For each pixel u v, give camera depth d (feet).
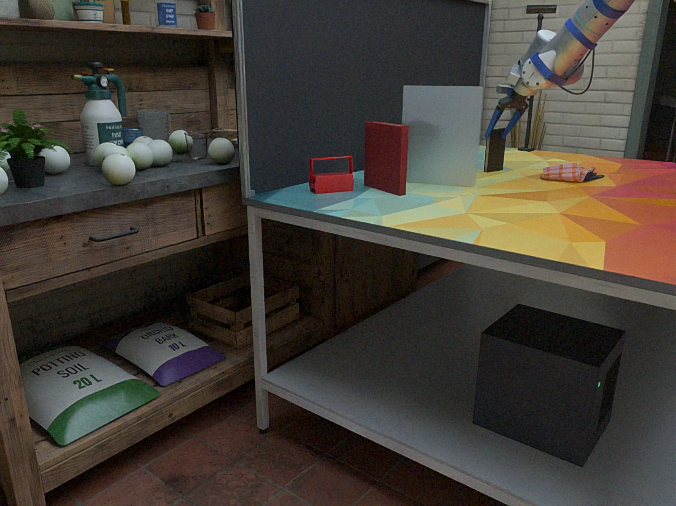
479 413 5.318
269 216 5.492
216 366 6.595
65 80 6.524
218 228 5.986
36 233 4.515
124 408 5.675
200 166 5.929
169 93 7.627
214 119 8.194
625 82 9.998
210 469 5.892
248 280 8.149
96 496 5.521
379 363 6.490
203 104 8.092
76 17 6.601
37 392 5.567
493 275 9.249
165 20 6.767
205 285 8.954
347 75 6.527
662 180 6.540
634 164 7.620
